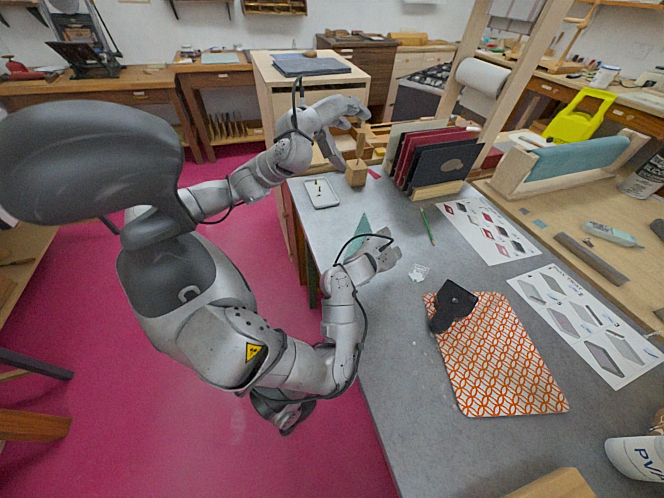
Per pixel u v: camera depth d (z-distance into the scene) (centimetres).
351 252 67.6
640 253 76.2
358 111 49.0
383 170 97.0
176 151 21.8
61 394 115.8
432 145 74.1
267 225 198.0
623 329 55.5
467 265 66.2
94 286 154.6
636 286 67.6
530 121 285.7
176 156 21.8
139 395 116.8
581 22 182.8
